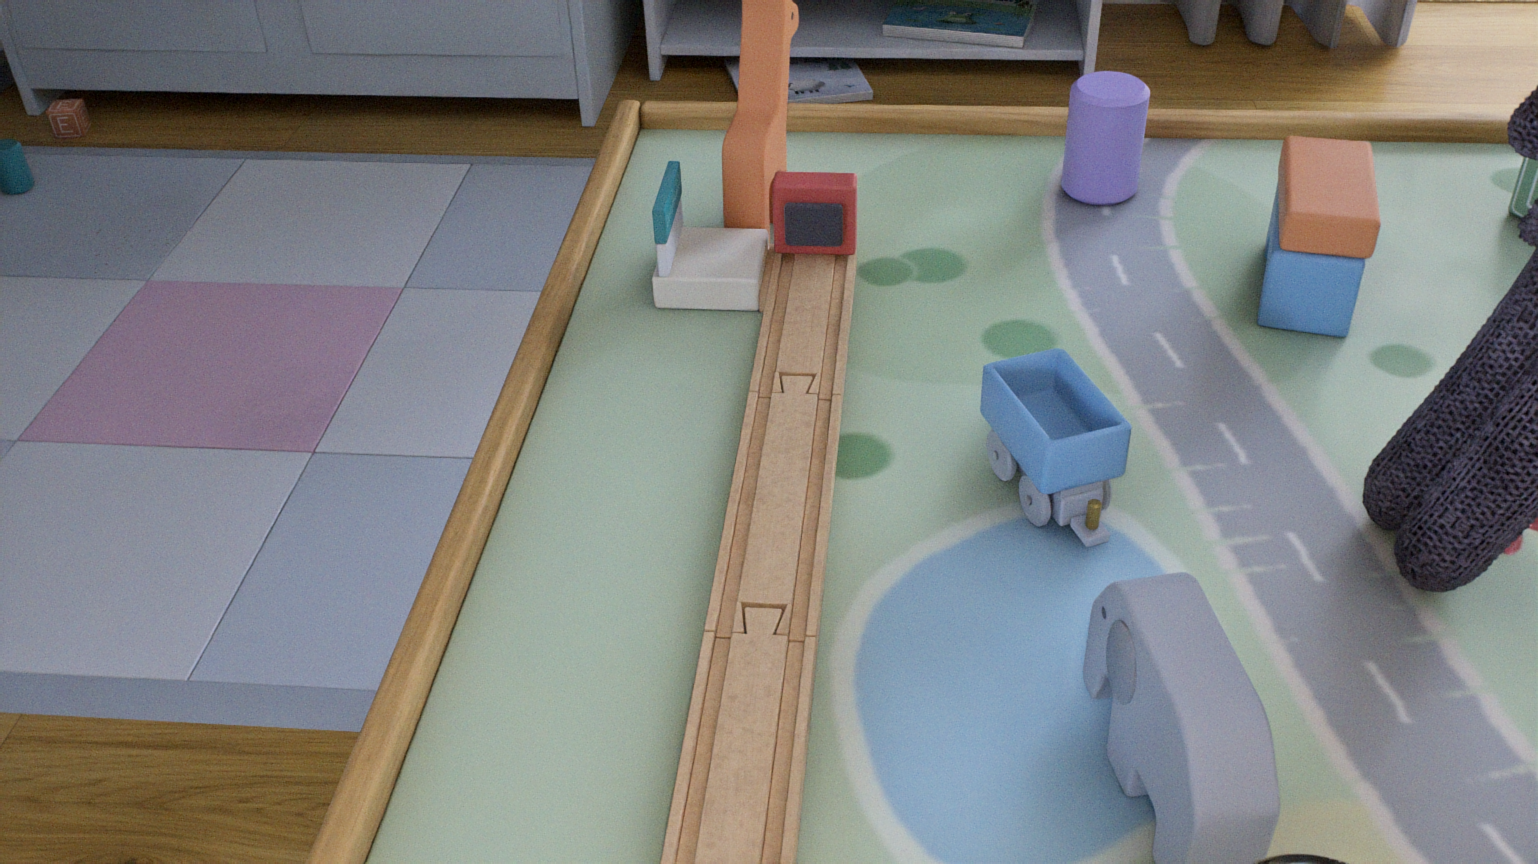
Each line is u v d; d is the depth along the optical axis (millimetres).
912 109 859
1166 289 721
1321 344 681
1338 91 2037
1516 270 726
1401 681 517
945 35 2088
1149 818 474
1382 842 464
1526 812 472
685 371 677
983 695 517
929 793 484
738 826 461
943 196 801
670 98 2077
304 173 1910
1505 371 517
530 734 508
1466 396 529
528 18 1922
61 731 1180
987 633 540
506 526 595
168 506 1386
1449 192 789
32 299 1683
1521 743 494
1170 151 835
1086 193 784
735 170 735
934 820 475
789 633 531
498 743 506
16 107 2108
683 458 626
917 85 2090
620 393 665
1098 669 490
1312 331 686
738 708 499
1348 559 567
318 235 1782
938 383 664
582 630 547
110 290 1694
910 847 467
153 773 1144
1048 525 587
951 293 723
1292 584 557
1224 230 764
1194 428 633
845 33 2128
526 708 518
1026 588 559
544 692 523
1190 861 432
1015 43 2066
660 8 2107
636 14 2271
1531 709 506
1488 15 2228
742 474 599
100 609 1278
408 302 1657
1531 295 506
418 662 521
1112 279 730
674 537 587
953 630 542
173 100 2114
